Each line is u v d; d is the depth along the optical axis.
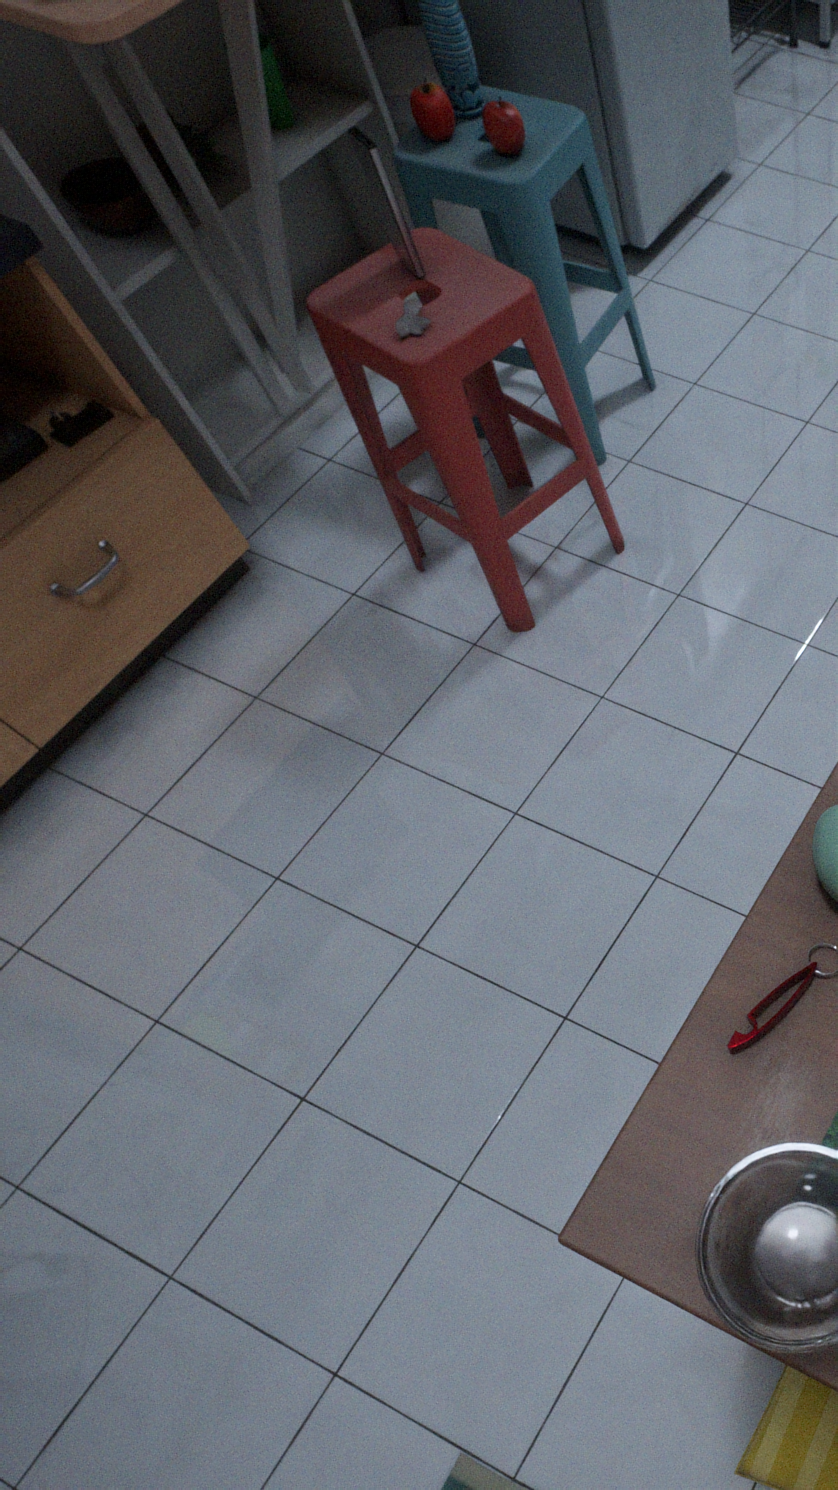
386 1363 1.117
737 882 1.397
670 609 1.617
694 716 1.523
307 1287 1.150
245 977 1.318
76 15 0.971
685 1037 0.512
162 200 1.372
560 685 1.544
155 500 1.399
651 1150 0.486
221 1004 1.301
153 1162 1.209
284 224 1.737
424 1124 1.237
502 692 1.536
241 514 1.692
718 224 2.090
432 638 1.580
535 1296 1.151
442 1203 1.195
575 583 1.638
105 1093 1.246
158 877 1.382
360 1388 1.105
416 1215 1.188
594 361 1.887
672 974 1.333
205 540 1.497
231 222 1.651
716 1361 1.125
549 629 1.593
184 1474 1.065
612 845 1.419
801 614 1.618
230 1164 1.210
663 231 2.075
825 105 2.306
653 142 1.858
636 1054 1.282
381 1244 1.173
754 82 2.345
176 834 1.413
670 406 1.835
